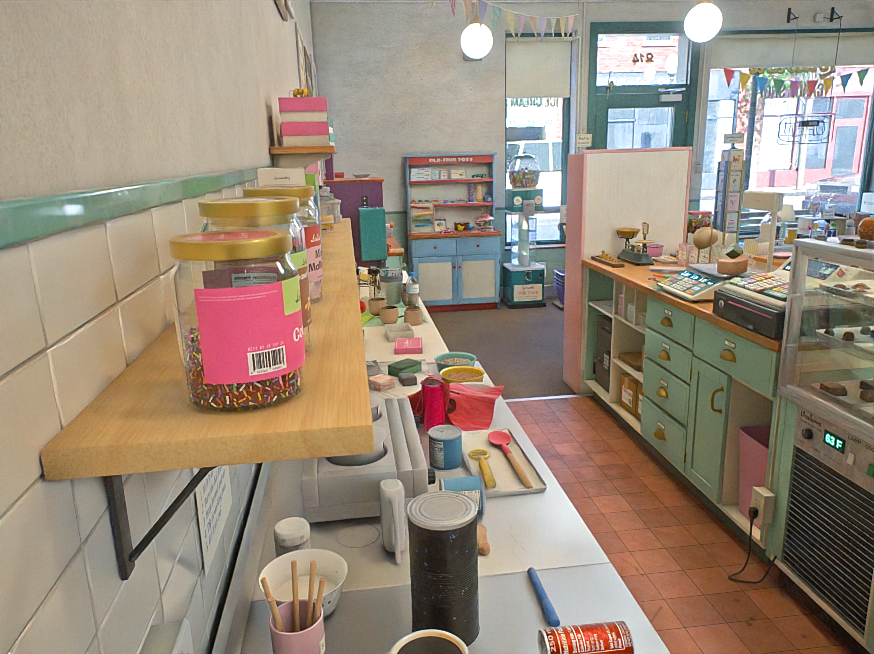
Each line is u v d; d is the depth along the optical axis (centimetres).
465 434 167.3
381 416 156.1
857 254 196.7
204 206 60.0
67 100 57.2
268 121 212.7
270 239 49.7
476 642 98.3
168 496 76.8
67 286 52.7
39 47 52.6
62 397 50.6
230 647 90.6
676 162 422.1
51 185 53.0
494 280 691.7
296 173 109.4
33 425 46.0
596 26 684.8
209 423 49.7
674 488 325.3
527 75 698.8
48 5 54.8
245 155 157.9
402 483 129.4
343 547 122.8
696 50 704.5
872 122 773.6
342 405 52.5
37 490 46.0
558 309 696.0
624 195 422.9
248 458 48.1
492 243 680.7
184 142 98.0
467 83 683.1
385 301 297.6
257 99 188.0
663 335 327.6
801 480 232.6
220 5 137.1
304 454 48.6
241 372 50.2
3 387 42.4
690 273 320.4
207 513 93.2
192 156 102.5
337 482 127.5
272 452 48.3
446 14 664.4
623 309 376.0
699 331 290.4
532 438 385.5
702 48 706.6
